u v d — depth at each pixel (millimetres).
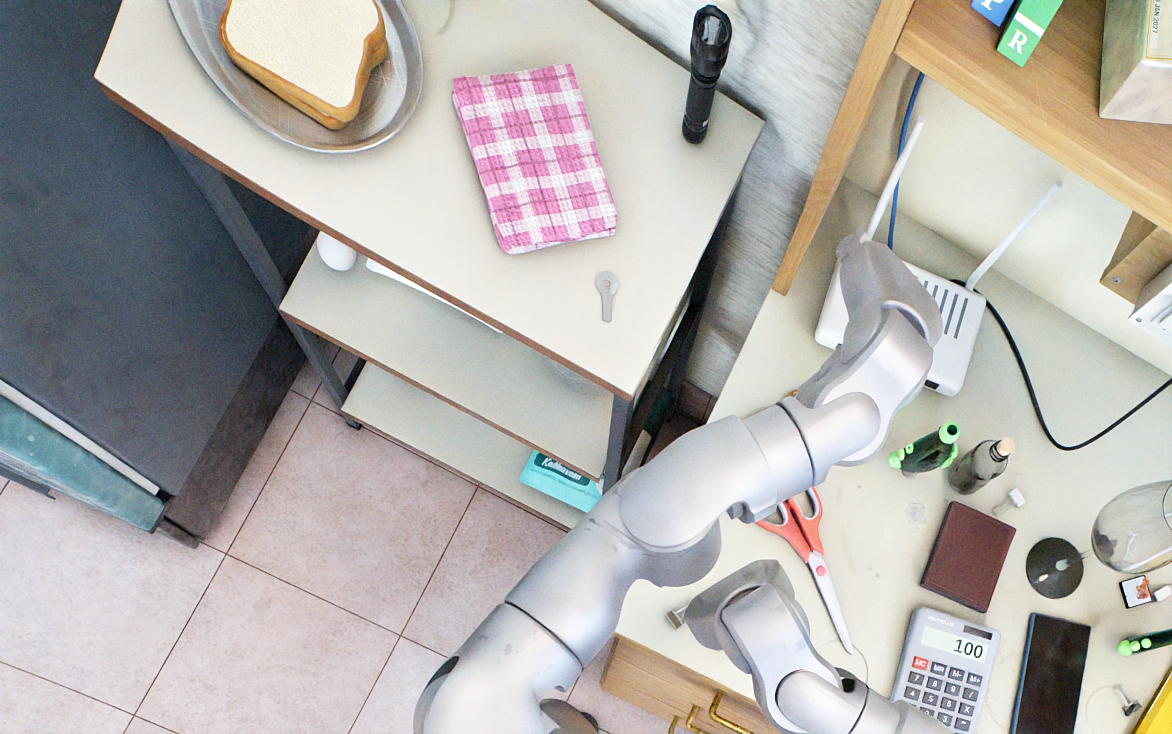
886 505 993
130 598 1529
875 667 981
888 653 985
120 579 1528
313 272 1192
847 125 646
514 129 911
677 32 951
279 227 1336
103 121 1012
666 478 576
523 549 1659
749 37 918
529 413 1237
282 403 1591
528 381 1239
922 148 923
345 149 885
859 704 602
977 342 1024
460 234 916
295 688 1571
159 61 873
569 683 578
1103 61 593
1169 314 771
